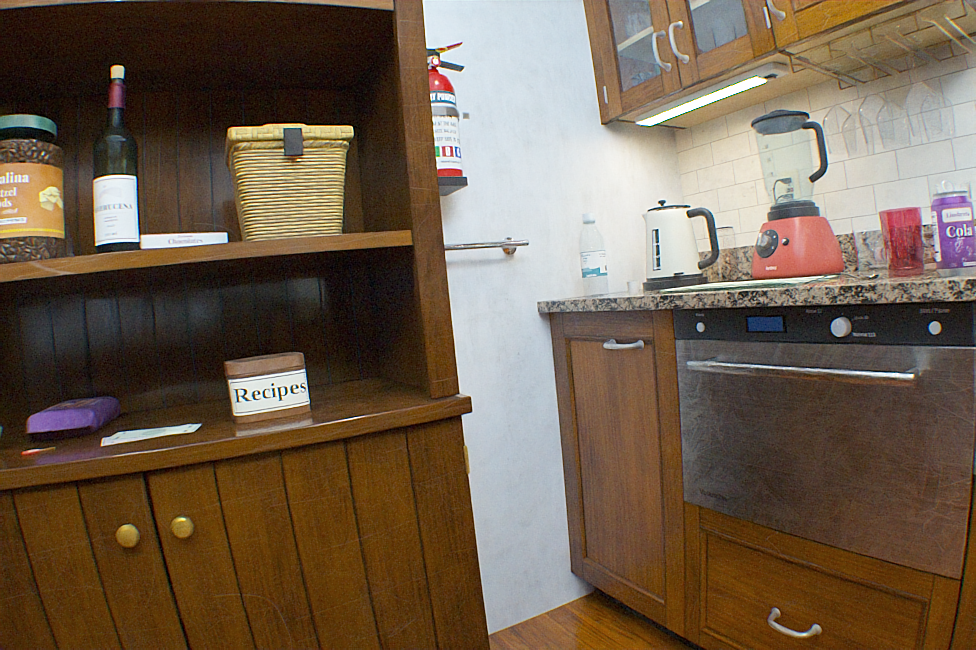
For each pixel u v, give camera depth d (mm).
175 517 735
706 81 1311
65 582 644
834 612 828
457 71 1439
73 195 989
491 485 1460
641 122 1585
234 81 1113
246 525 786
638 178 1731
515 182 1515
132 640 684
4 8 611
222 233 950
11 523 612
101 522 680
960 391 635
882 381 693
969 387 623
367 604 871
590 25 1639
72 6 673
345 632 850
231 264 877
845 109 1268
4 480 600
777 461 932
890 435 736
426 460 932
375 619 878
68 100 976
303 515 829
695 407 1105
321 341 1249
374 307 1297
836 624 823
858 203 1279
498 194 1490
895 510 727
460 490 960
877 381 700
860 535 781
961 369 633
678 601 1180
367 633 868
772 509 944
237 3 803
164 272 851
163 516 726
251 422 873
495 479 1466
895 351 724
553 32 1593
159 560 717
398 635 894
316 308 1245
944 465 656
